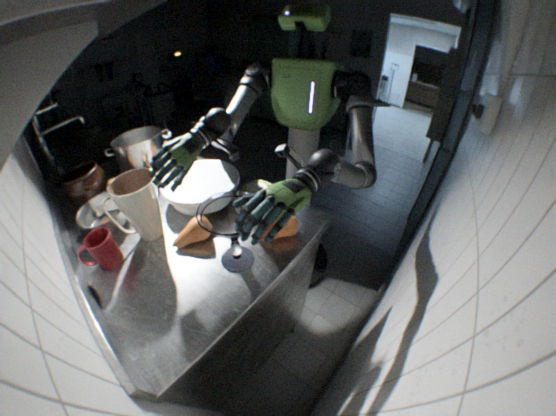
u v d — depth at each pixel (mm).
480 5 746
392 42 5302
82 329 286
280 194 403
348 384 606
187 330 429
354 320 1305
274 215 388
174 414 344
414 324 395
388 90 6230
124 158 822
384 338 568
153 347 389
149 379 336
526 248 148
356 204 2238
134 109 3774
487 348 140
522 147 210
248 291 517
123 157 819
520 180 200
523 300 124
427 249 637
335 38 2948
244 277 547
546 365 65
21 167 412
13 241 206
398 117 5251
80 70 2639
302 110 868
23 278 187
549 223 122
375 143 3581
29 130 751
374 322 909
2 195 224
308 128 908
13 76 103
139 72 3486
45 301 216
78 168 743
